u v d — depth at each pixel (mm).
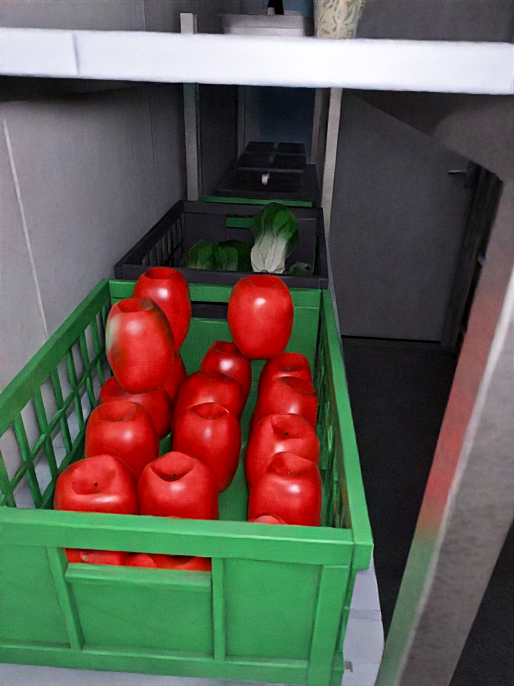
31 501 548
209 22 1608
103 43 171
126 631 374
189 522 316
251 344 586
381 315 3167
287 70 171
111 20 789
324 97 2600
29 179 574
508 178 174
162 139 1131
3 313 538
